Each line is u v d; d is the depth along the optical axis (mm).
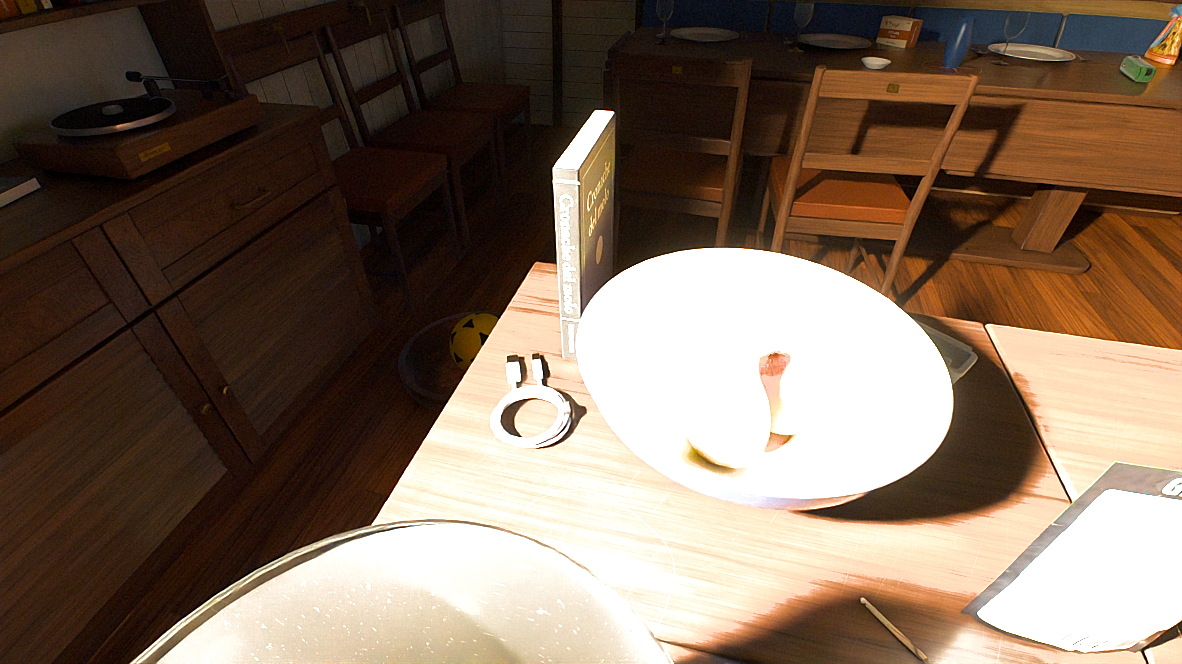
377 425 1653
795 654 339
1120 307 2092
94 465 1047
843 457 415
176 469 1217
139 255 1062
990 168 2010
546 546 196
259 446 1447
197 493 1284
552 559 197
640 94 2174
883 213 1727
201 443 1273
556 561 196
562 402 493
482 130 2389
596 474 449
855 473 391
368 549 205
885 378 456
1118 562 277
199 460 1272
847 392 470
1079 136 1874
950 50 2038
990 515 414
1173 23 2132
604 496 432
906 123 1992
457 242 2336
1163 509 257
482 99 2665
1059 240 2434
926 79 1421
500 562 210
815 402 422
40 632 987
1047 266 2282
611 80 1682
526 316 616
